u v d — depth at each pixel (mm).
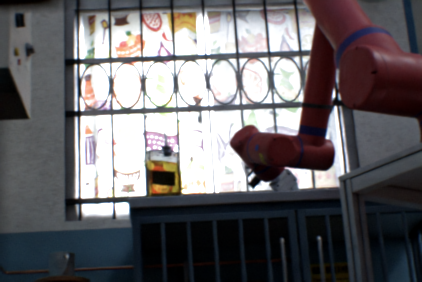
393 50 2189
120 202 3071
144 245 2950
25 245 3001
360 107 2162
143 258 2907
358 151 3151
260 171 2799
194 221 2509
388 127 3186
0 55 2172
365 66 2151
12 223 3025
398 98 2159
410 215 2778
